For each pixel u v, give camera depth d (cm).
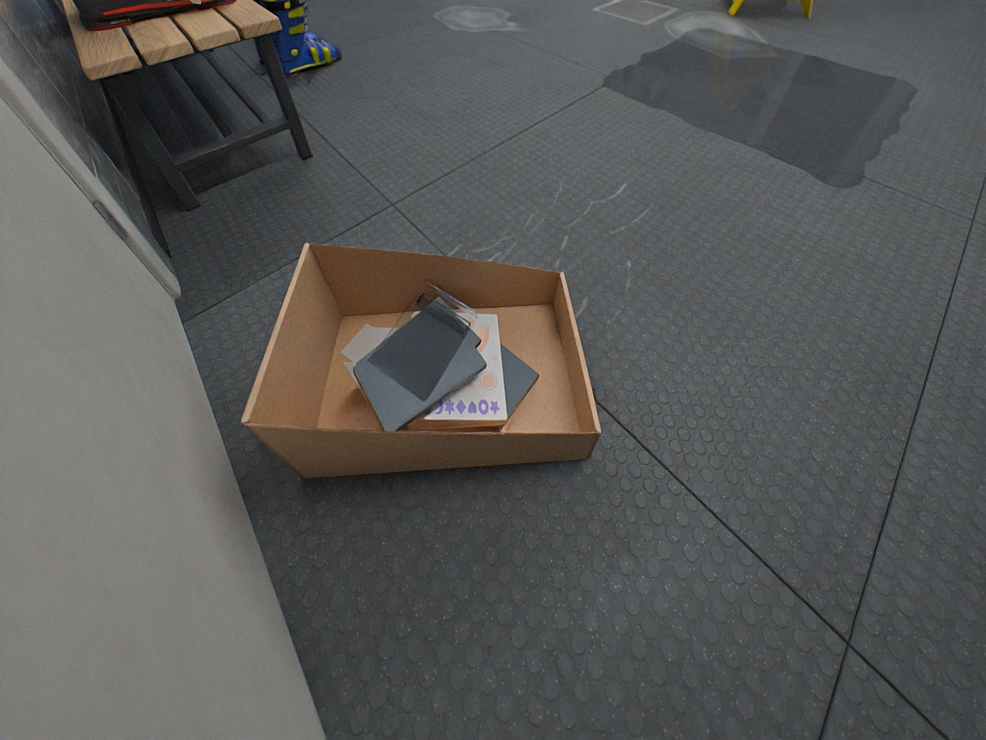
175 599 33.2
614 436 67.0
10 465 25.1
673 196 109.6
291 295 61.8
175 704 27.2
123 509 33.2
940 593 52.7
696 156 122.4
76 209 60.9
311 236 101.4
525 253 96.0
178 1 94.2
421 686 47.9
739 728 45.2
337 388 73.4
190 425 57.1
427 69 170.4
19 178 48.3
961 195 107.6
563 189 112.6
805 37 187.2
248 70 173.2
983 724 45.0
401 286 79.4
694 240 97.9
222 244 100.0
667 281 89.3
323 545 57.5
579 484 62.2
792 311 83.3
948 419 67.8
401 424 58.9
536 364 75.9
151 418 46.8
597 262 93.6
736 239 97.9
